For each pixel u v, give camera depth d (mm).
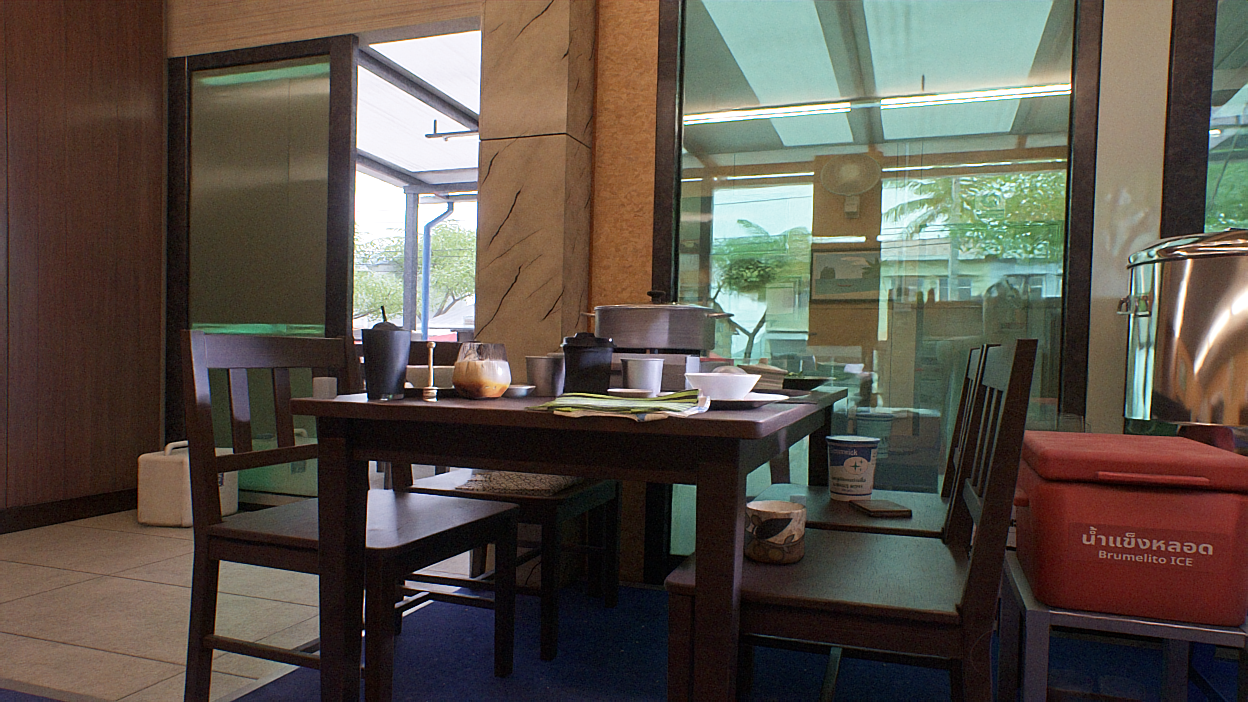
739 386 1145
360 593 1224
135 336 3207
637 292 2309
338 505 1185
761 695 1562
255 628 1886
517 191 2233
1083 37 1923
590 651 1779
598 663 1710
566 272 2215
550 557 1711
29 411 2840
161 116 3284
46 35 2862
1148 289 1613
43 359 2878
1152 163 1888
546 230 2205
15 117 2772
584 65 2279
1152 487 1141
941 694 1580
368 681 1265
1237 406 1474
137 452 3232
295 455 1602
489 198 2263
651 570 2308
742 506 1015
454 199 8729
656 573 2303
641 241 2303
